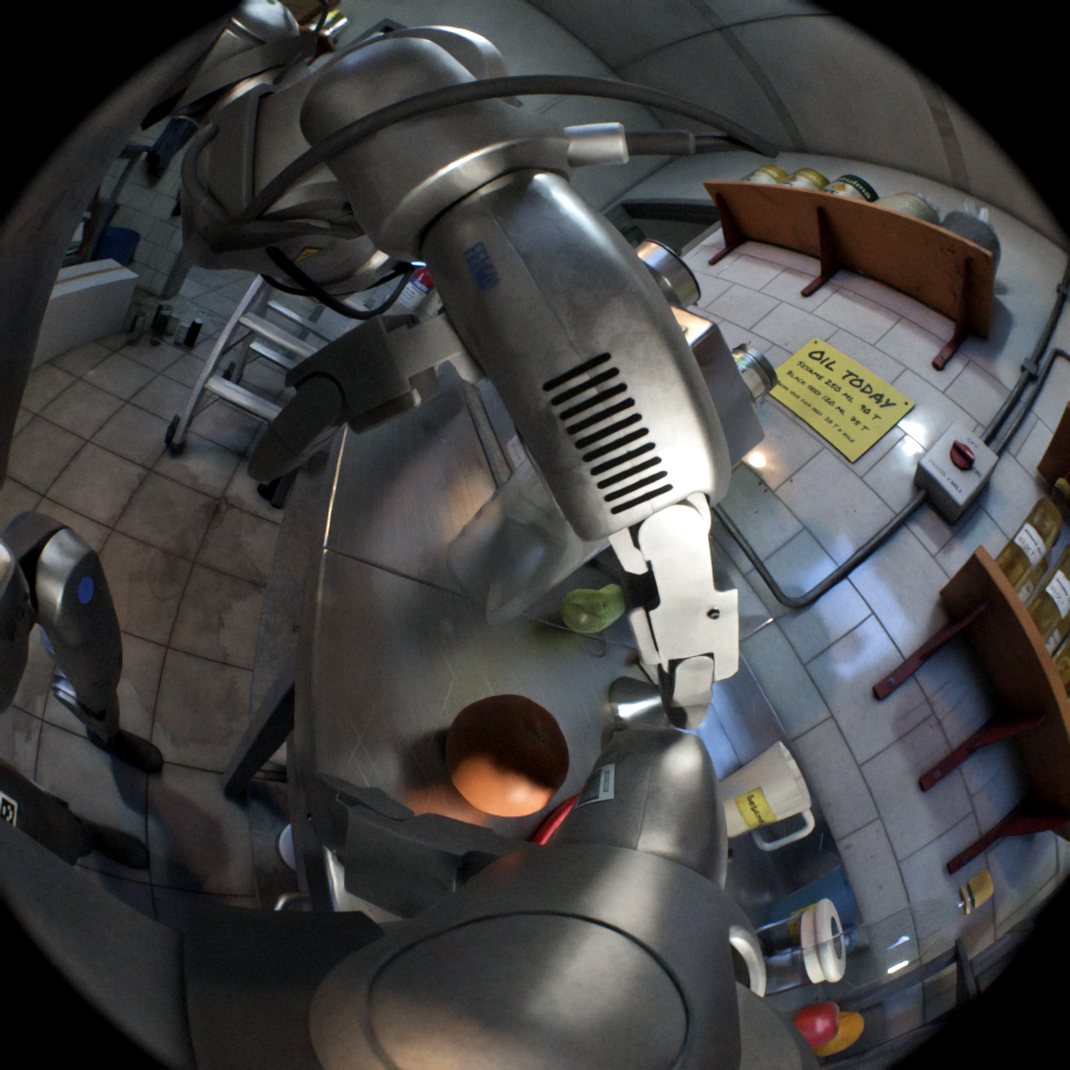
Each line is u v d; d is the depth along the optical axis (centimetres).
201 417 112.2
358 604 19.9
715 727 51.4
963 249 17.9
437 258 5.6
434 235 5.4
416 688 19.2
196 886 36.3
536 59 74.8
